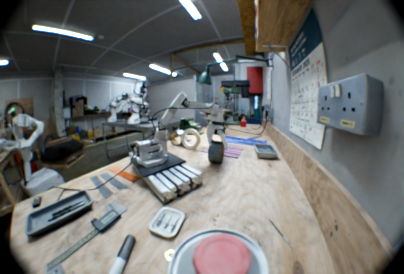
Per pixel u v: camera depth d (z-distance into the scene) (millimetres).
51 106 1876
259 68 1591
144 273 86
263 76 1537
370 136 75
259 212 216
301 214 179
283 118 612
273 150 540
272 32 358
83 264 57
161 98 2865
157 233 158
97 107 3425
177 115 2745
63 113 2172
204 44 2381
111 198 232
